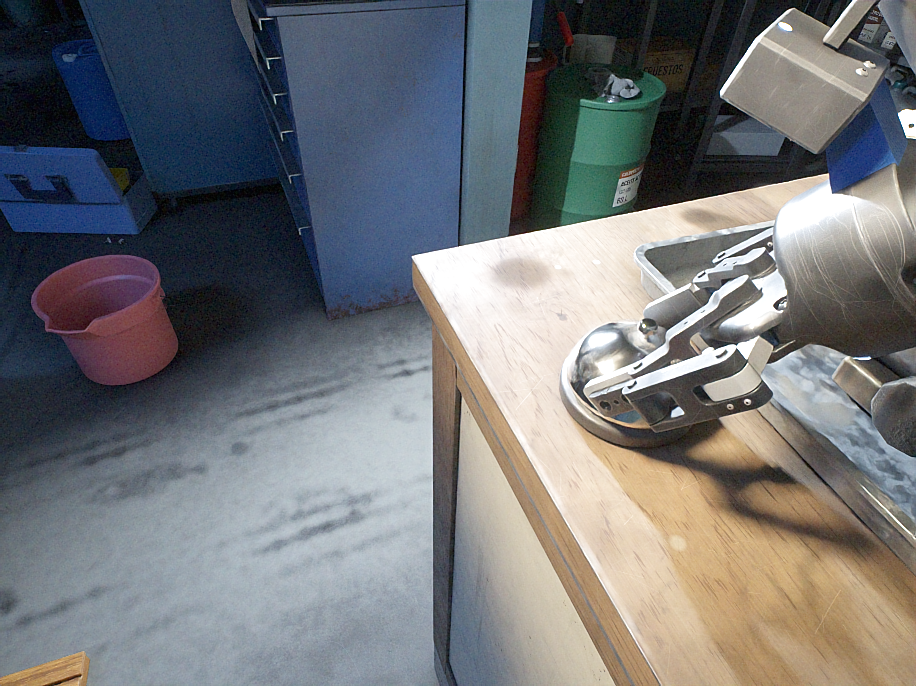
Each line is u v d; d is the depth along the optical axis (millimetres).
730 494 312
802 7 3267
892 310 206
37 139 2777
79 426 1519
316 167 1518
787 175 2529
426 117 1543
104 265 1653
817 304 220
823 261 215
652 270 415
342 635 1151
